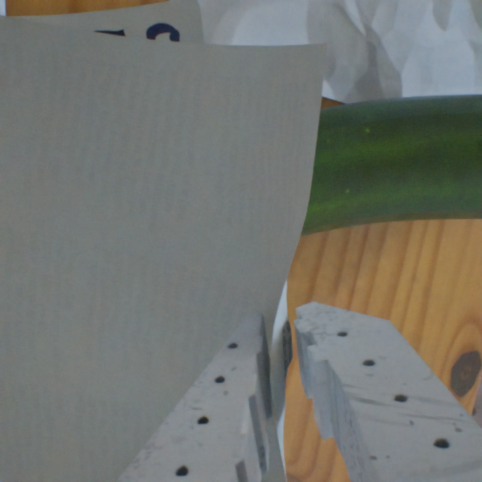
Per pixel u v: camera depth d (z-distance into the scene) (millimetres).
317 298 222
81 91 132
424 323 244
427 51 218
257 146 111
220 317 125
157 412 144
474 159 177
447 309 247
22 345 147
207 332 128
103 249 135
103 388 148
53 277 140
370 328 98
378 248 228
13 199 138
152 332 136
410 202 180
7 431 159
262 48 106
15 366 150
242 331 105
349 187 169
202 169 124
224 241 123
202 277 126
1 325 147
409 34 214
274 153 105
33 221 138
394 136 172
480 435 70
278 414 103
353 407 79
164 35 168
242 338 103
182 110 126
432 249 238
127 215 132
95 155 133
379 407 79
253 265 119
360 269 226
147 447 79
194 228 126
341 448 96
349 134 169
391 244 230
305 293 219
